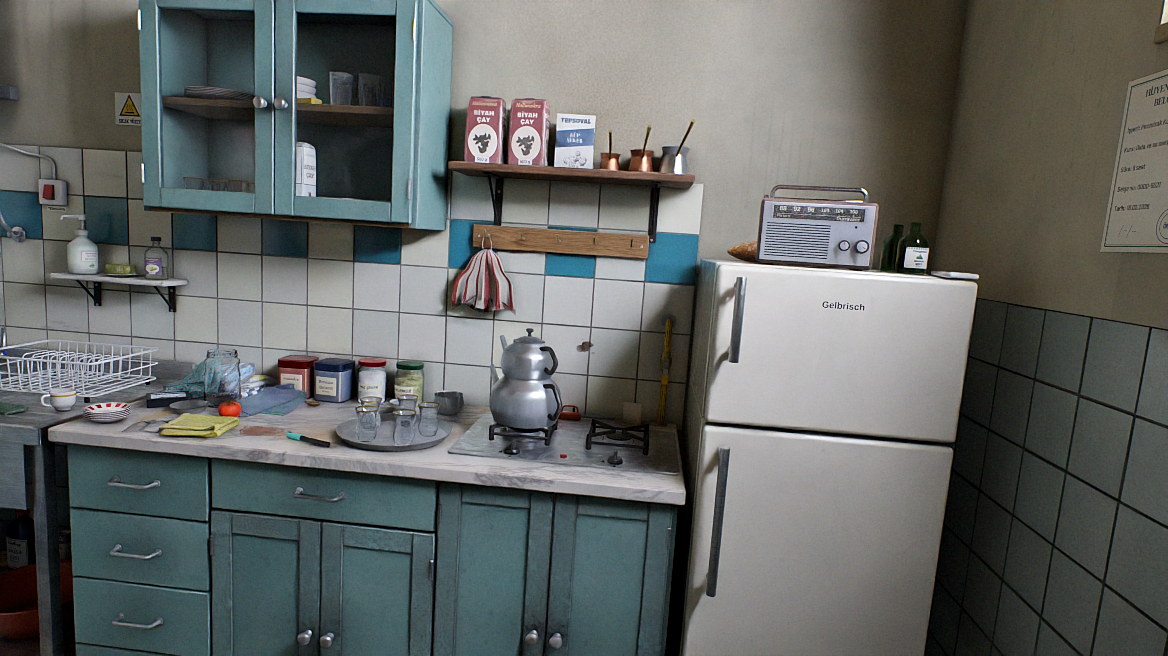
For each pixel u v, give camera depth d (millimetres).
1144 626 1075
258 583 1714
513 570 1638
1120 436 1161
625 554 1603
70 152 2207
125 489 1713
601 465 1659
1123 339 1171
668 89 2000
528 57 2029
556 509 1601
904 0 1903
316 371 2091
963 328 1428
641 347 2097
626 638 1631
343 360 2142
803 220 1572
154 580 1739
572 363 2126
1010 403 1512
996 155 1660
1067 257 1346
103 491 1721
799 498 1512
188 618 1744
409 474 1601
